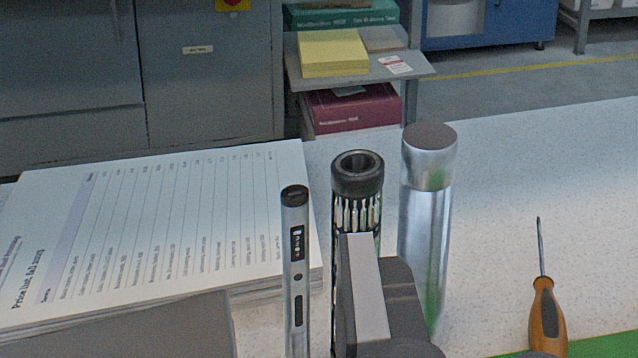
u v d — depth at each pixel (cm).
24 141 189.1
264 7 204.6
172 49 197.4
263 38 207.9
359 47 212.8
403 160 44.7
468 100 281.5
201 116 208.3
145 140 203.5
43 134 190.6
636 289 58.5
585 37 341.7
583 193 72.3
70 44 183.6
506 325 53.3
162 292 49.9
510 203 69.4
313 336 50.6
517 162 77.3
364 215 42.9
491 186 72.1
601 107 93.3
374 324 9.4
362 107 204.7
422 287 47.2
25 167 191.6
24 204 58.4
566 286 58.1
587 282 58.8
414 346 8.6
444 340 51.3
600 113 91.4
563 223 66.8
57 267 51.5
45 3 177.6
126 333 39.0
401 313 10.4
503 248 62.3
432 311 48.4
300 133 239.8
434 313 48.6
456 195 69.9
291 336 44.2
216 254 54.3
